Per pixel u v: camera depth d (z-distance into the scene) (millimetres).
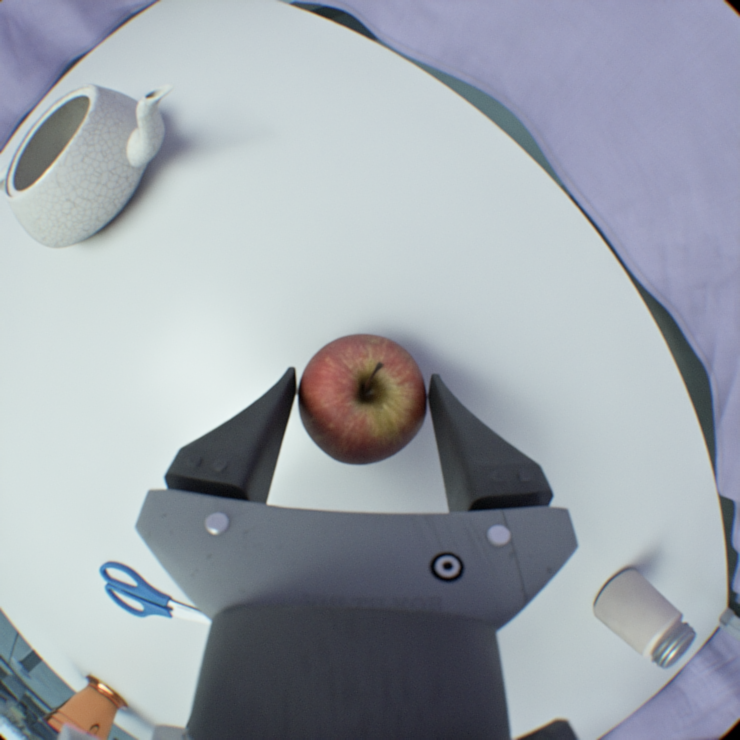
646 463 198
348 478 195
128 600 194
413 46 178
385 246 193
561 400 196
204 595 52
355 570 61
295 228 193
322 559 63
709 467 200
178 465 86
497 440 104
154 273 192
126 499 193
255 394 194
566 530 69
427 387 195
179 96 189
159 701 196
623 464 197
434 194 193
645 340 196
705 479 200
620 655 202
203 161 191
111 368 192
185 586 54
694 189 100
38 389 191
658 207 134
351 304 194
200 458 88
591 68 102
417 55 186
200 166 191
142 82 188
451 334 194
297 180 192
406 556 65
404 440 141
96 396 192
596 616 189
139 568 194
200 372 193
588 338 196
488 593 56
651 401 197
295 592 56
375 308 194
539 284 195
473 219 194
